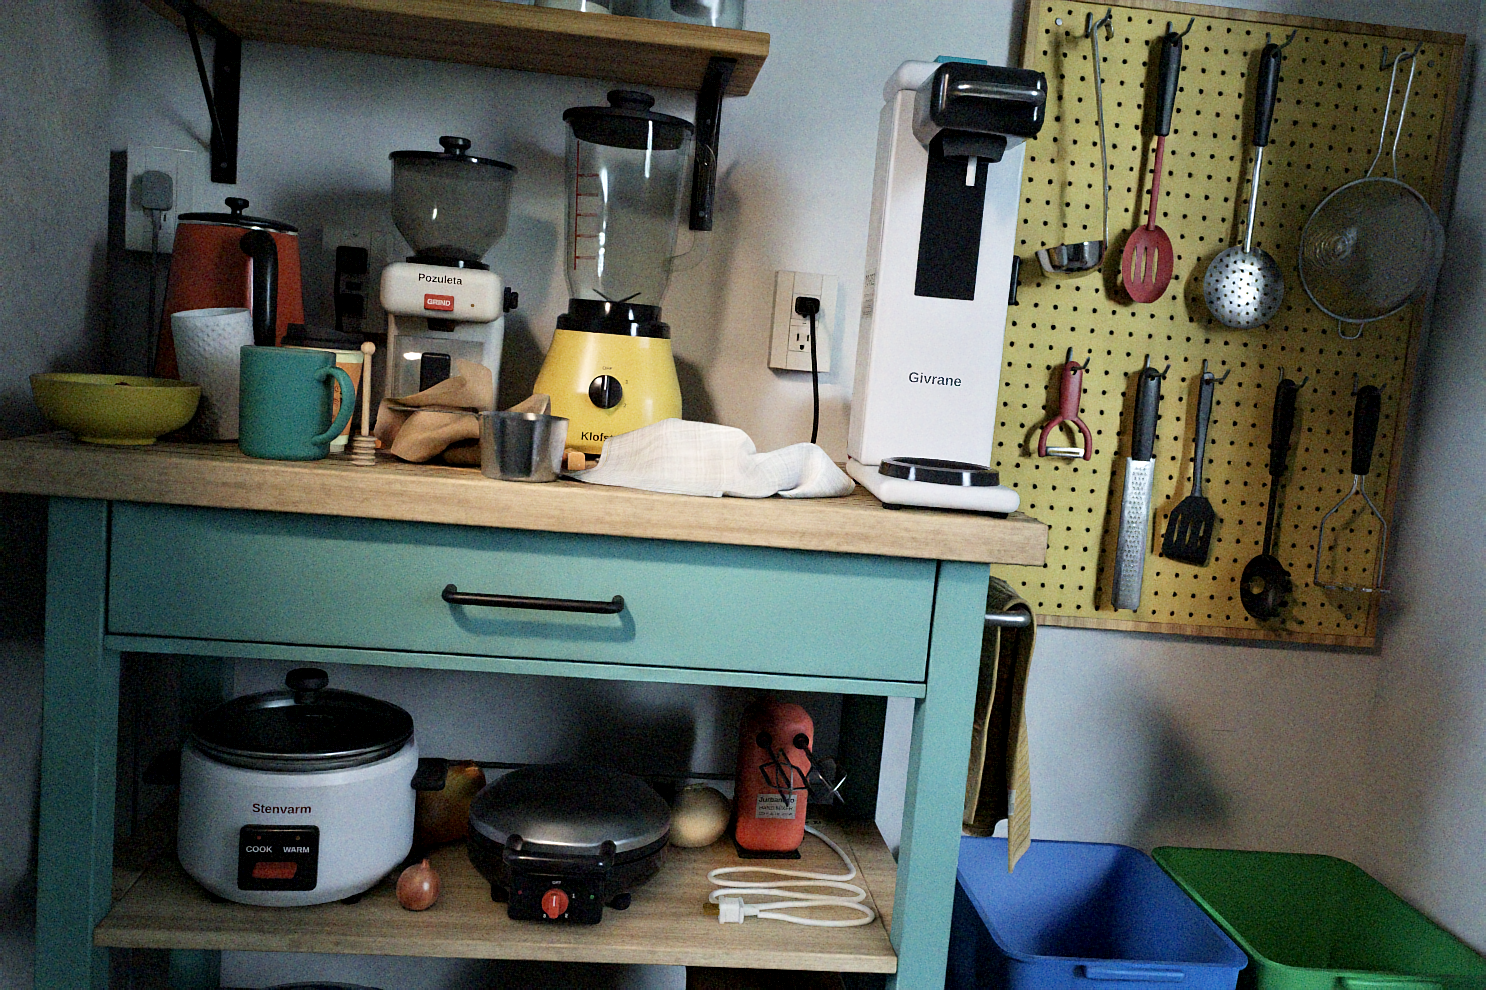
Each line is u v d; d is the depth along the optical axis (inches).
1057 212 64.69
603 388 54.12
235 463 44.14
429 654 46.93
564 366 55.20
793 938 50.84
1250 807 70.68
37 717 55.90
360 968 66.99
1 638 52.00
